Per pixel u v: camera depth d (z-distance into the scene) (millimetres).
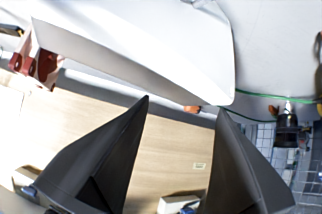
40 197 189
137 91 454
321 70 77
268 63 130
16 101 225
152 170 365
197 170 426
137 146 88
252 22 87
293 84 143
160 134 388
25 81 244
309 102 128
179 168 400
